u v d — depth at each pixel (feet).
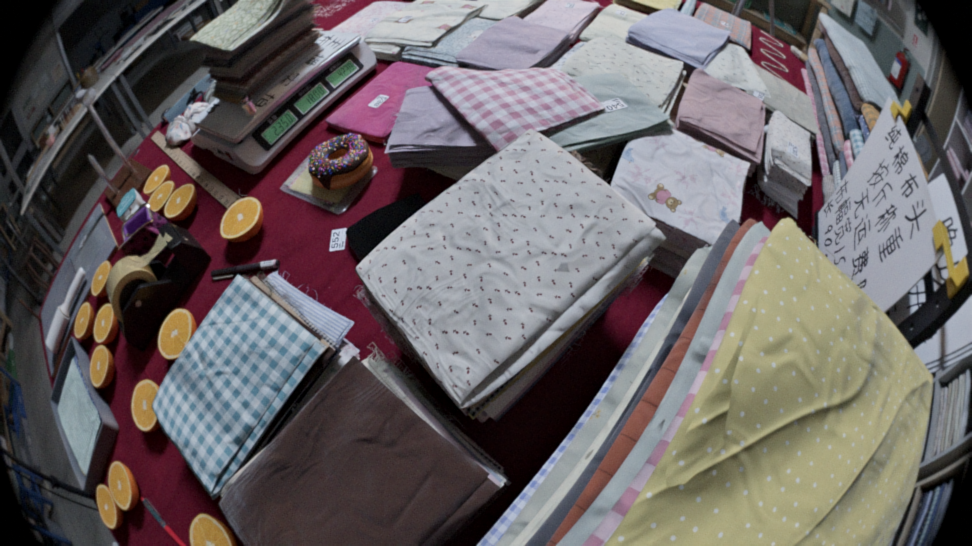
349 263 1.743
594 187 1.118
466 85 1.743
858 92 1.302
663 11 2.360
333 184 1.842
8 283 5.999
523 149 1.209
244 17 1.645
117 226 2.086
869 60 1.446
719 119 1.678
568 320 0.992
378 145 2.092
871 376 0.436
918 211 0.658
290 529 0.853
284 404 1.233
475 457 1.054
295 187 1.970
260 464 0.957
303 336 1.254
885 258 0.887
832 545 0.313
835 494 0.358
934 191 0.824
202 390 1.153
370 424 1.011
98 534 2.716
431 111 1.780
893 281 0.799
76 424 1.247
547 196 1.125
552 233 1.086
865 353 0.458
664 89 1.815
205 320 1.307
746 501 0.391
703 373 0.520
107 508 1.025
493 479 0.992
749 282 0.560
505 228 1.110
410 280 1.065
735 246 0.714
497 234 1.105
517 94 1.683
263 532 0.842
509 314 1.010
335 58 2.176
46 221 5.160
